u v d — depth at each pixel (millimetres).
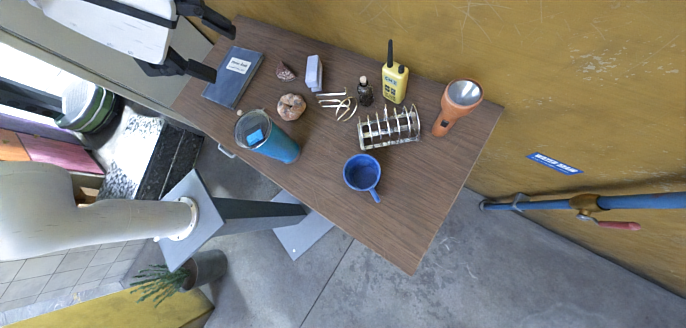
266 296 1282
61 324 828
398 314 1092
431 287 1086
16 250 276
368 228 478
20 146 1489
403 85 456
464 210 1136
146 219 437
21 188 299
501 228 1073
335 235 1273
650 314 859
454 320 1027
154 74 278
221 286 1370
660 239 577
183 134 1537
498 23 320
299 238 1308
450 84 336
